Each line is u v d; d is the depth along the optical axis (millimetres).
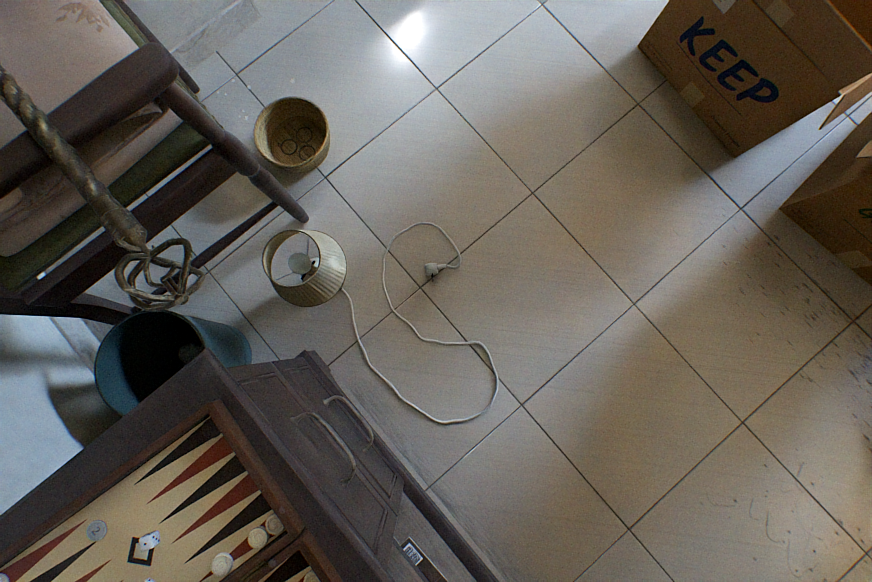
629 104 1190
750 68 984
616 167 1169
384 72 1200
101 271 731
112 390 863
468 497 1069
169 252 1140
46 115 496
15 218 595
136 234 459
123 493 539
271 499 519
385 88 1194
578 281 1133
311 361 1013
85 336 1084
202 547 532
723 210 1157
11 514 542
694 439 1087
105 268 732
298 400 780
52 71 553
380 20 1218
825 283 1133
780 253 1143
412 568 760
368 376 1103
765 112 1021
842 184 984
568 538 1059
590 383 1102
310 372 969
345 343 1113
